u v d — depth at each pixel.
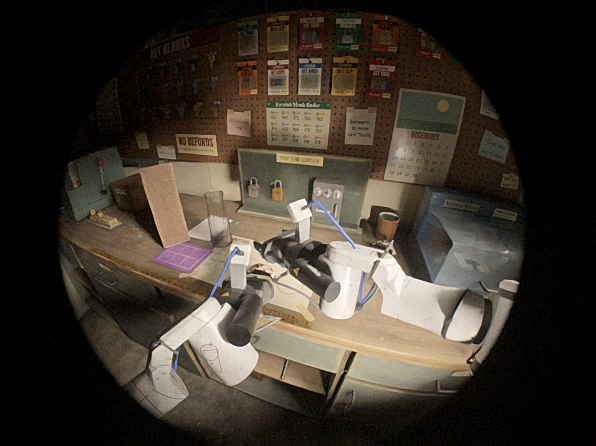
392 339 0.462
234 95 0.842
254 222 0.933
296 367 0.850
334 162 0.805
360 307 0.345
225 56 0.770
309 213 0.388
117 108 1.047
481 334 0.212
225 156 1.000
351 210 0.881
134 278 0.678
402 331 0.479
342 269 0.318
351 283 0.322
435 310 0.246
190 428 0.870
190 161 1.101
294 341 0.543
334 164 0.809
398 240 0.830
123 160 1.200
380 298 0.572
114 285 0.793
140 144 1.125
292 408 0.934
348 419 0.752
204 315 0.266
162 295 0.696
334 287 0.298
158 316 0.776
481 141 0.645
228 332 0.257
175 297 0.636
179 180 1.191
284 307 0.542
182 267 0.659
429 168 0.752
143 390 0.205
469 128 0.642
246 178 0.961
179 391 0.224
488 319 0.211
